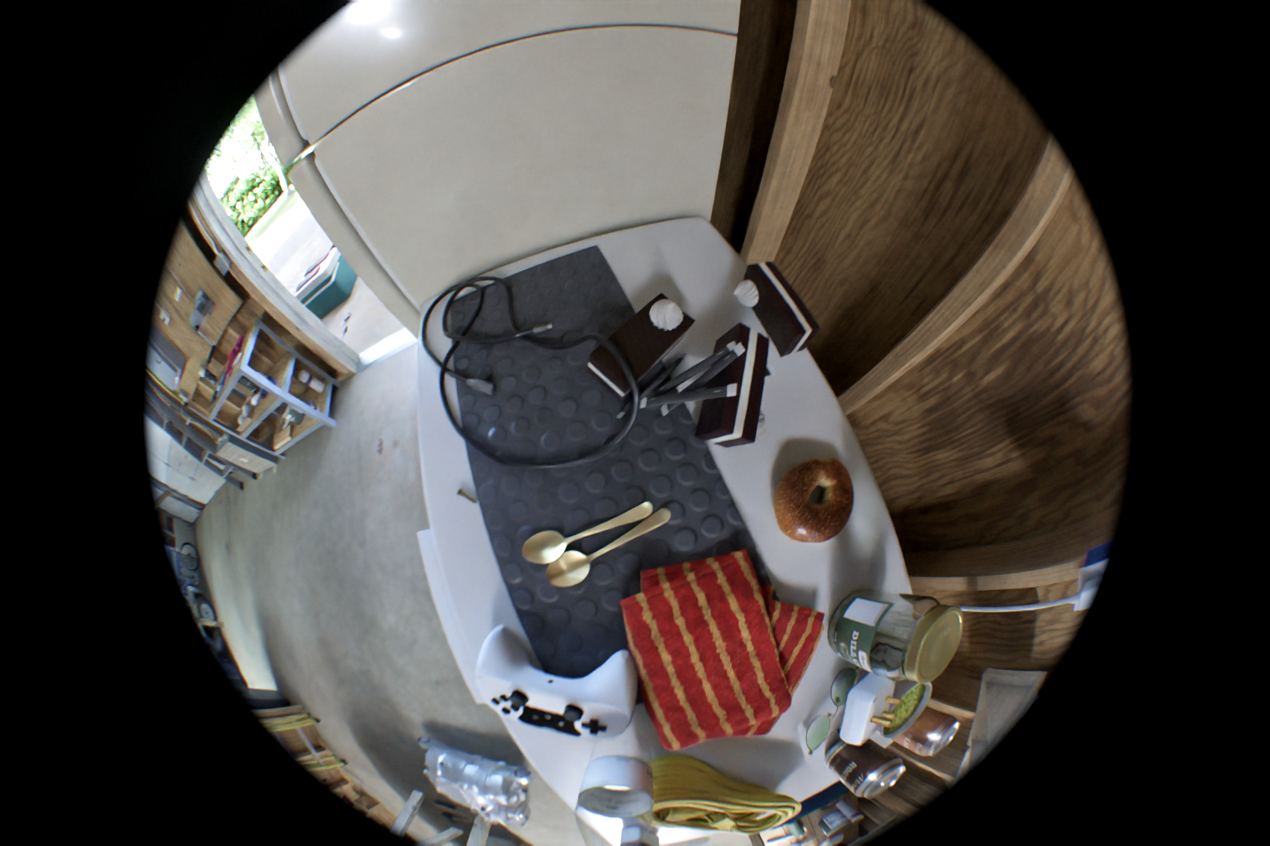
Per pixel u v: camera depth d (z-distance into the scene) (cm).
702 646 21.2
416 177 27.7
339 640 73.1
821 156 37.5
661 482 30.5
